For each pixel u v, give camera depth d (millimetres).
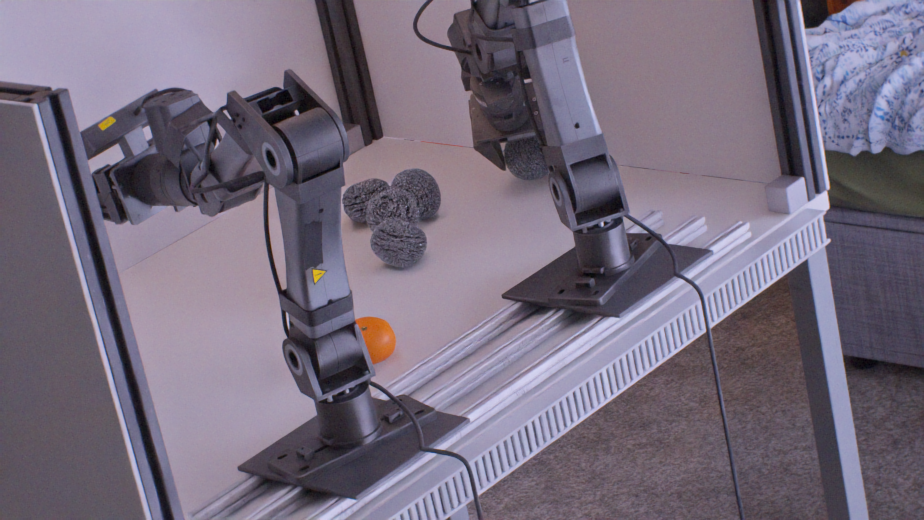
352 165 3913
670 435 4876
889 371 4935
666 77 3568
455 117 3878
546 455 4903
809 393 3564
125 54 3664
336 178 2822
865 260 4788
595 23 3613
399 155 3912
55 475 2740
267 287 3544
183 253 3722
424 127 3931
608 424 4968
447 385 3105
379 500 2911
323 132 2792
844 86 4613
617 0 3569
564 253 3376
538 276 3325
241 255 3670
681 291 3261
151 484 2658
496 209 3636
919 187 4615
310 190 2809
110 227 3680
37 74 3556
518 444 3019
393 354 3261
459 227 3602
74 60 3600
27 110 2502
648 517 4609
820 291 3495
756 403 4925
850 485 3600
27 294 2633
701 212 3479
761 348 5135
